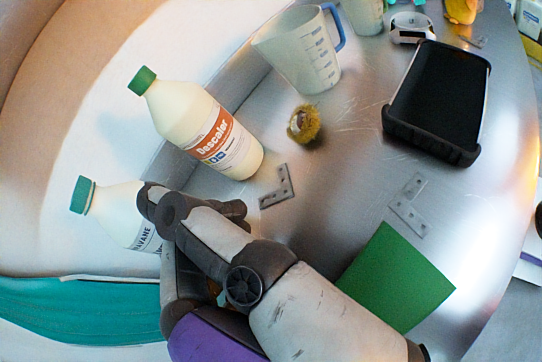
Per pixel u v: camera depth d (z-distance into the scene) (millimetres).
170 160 376
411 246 180
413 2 332
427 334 139
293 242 261
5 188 112
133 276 426
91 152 258
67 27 120
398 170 230
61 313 214
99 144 266
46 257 211
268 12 374
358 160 262
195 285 90
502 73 173
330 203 258
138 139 324
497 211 145
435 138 185
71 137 216
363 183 247
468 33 227
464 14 207
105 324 326
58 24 102
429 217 191
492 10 193
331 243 237
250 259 77
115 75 236
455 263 157
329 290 72
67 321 223
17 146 124
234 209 189
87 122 232
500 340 365
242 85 417
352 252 221
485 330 460
